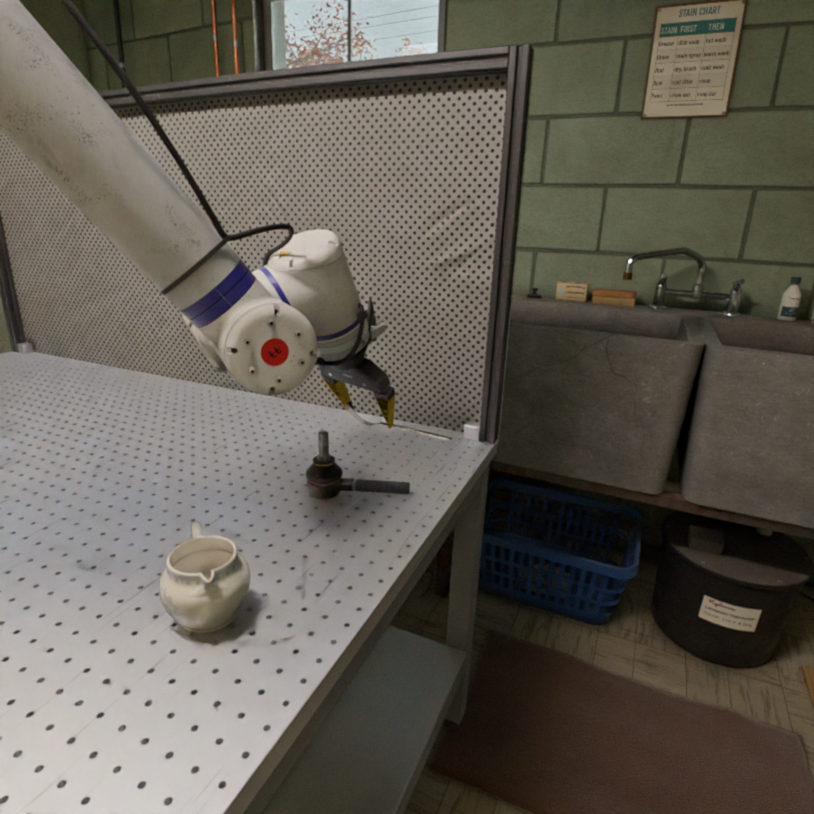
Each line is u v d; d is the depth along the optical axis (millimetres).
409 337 1002
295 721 422
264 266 709
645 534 1709
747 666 1351
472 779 1059
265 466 849
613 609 1499
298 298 691
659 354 1118
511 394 1297
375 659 1070
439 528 720
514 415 1312
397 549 643
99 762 375
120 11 2216
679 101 1470
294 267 676
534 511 1822
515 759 1106
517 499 1875
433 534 695
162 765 376
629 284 1671
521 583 1550
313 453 902
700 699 1267
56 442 912
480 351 951
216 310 536
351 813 781
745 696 1276
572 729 1178
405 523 699
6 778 360
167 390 1206
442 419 1024
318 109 943
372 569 604
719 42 1392
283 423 1031
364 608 542
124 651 476
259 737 400
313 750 877
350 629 513
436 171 889
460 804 1021
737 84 1406
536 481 2008
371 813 782
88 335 1388
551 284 1776
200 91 998
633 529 1721
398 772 845
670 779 1068
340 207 982
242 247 1100
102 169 454
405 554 634
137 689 437
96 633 495
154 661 466
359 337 764
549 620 1522
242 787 364
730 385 1077
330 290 707
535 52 1595
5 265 1433
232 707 425
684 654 1406
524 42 1599
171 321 1246
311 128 959
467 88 831
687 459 1187
